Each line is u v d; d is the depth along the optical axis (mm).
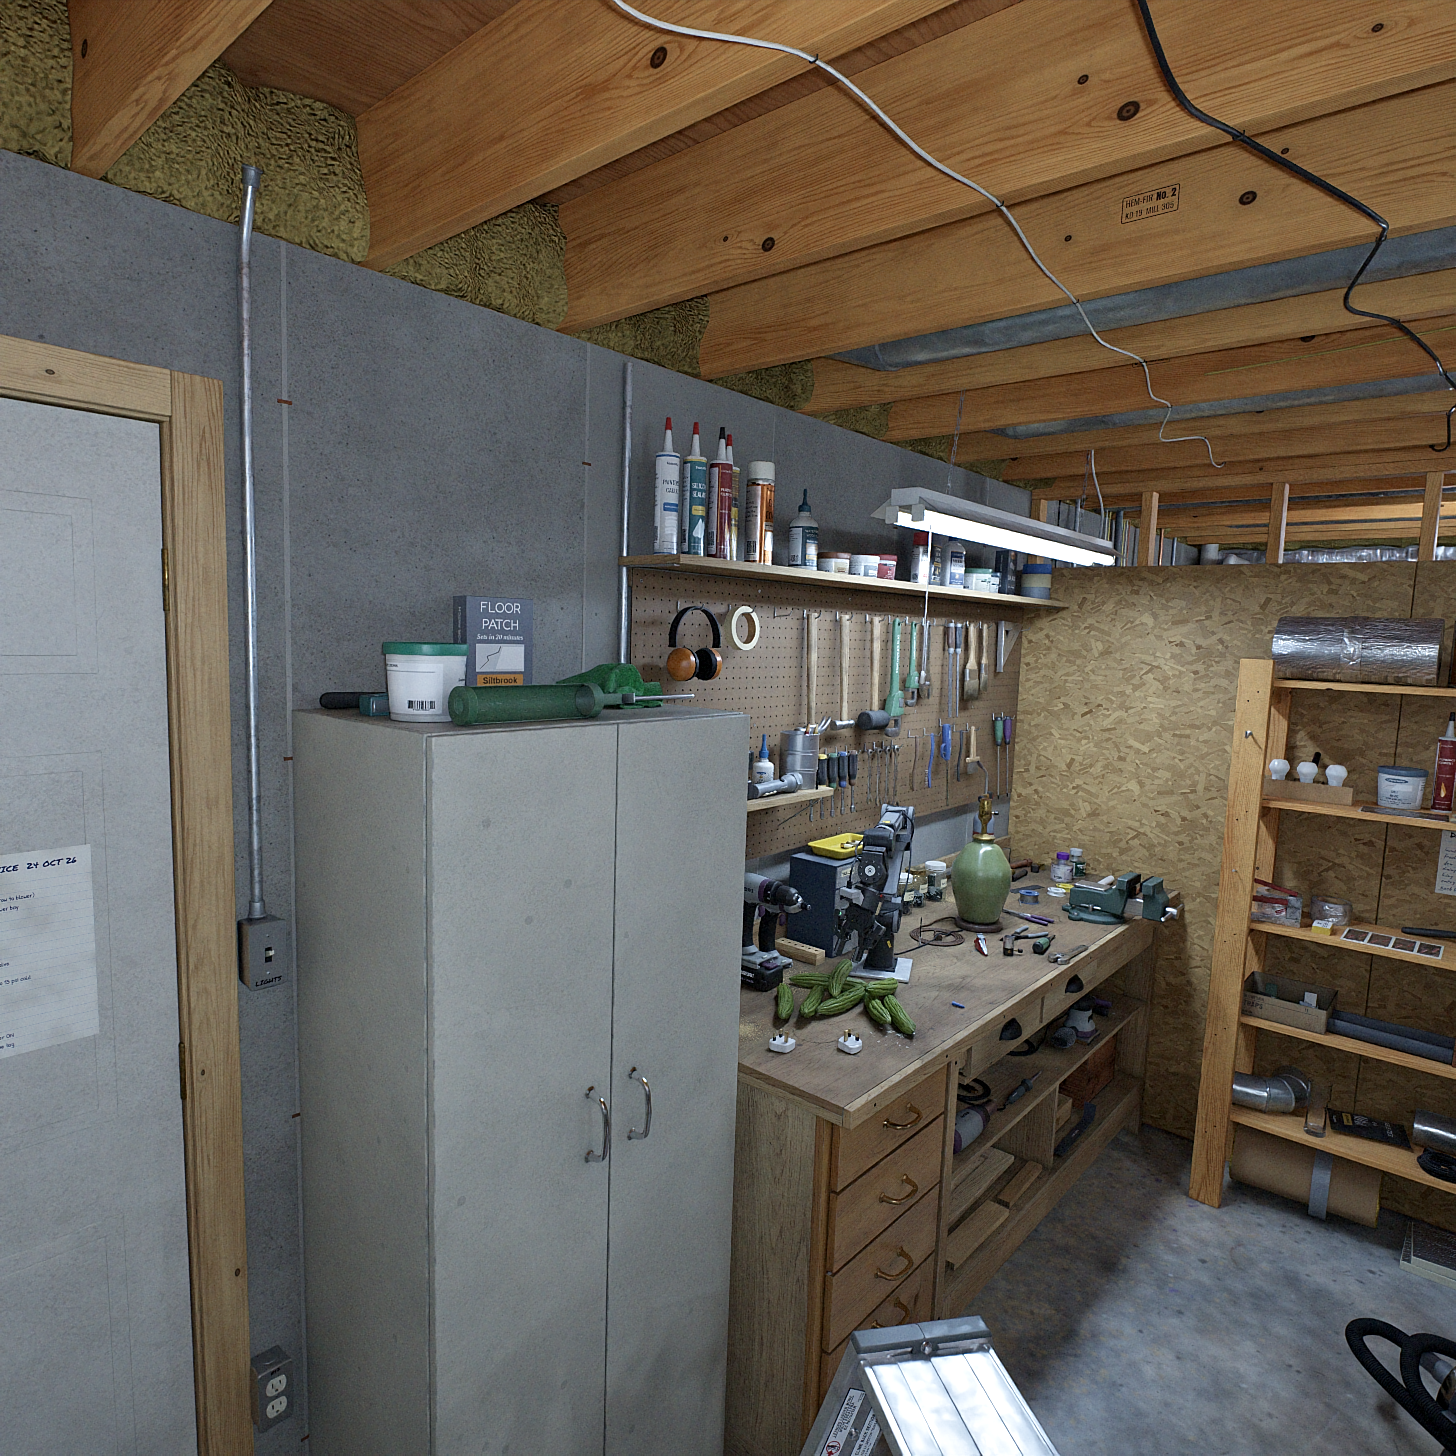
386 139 1423
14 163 1140
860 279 1804
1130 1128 3285
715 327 2058
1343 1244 2688
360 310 1490
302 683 1479
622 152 1122
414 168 1376
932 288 1704
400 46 1296
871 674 2645
